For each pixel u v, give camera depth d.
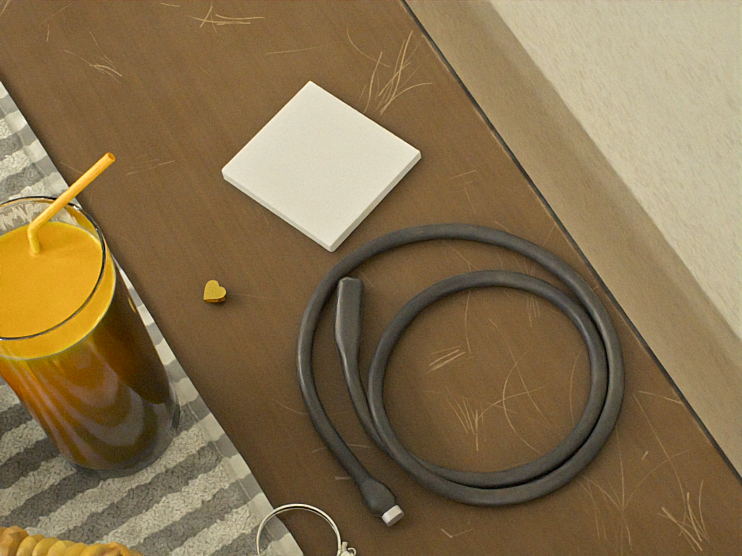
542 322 0.793
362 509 0.758
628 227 0.894
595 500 0.745
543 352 0.785
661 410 0.762
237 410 0.791
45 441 0.792
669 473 0.747
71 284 0.678
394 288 0.813
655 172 0.811
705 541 0.729
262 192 0.843
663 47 0.722
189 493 0.769
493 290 0.805
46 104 0.897
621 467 0.751
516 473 0.748
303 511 0.762
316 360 0.799
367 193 0.834
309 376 0.787
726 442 0.916
